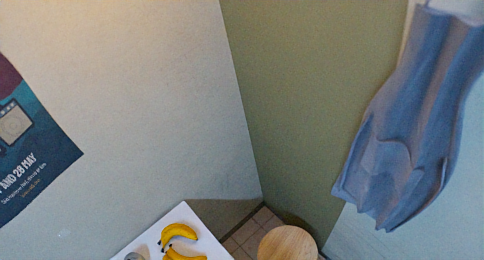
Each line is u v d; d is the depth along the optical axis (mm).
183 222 952
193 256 854
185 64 694
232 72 839
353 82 473
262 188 1490
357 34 392
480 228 359
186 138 859
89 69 507
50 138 509
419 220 522
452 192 385
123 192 782
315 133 700
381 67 394
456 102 266
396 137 432
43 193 553
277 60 627
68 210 647
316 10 427
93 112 572
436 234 482
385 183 538
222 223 1420
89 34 461
